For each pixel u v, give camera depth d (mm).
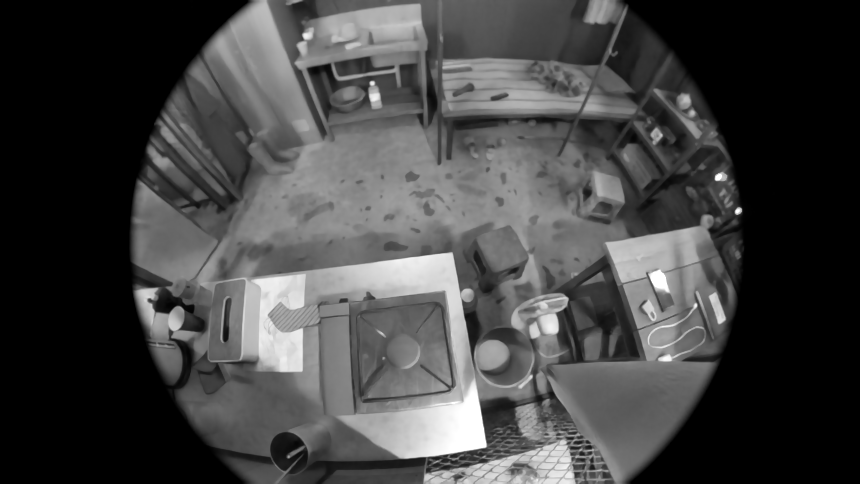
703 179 1324
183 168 1287
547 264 1593
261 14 1061
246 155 1758
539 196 1842
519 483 615
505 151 2056
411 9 1560
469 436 549
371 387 506
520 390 1255
